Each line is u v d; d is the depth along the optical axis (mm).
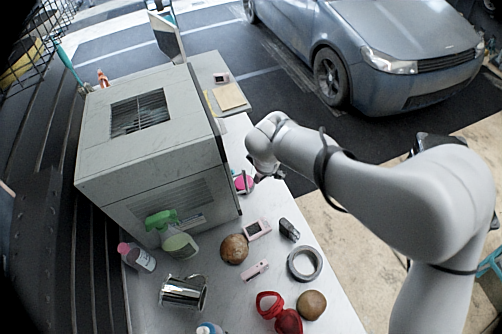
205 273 808
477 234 214
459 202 170
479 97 2655
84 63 3721
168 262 835
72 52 4084
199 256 844
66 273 480
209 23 4222
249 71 3156
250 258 831
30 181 262
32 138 507
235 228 900
